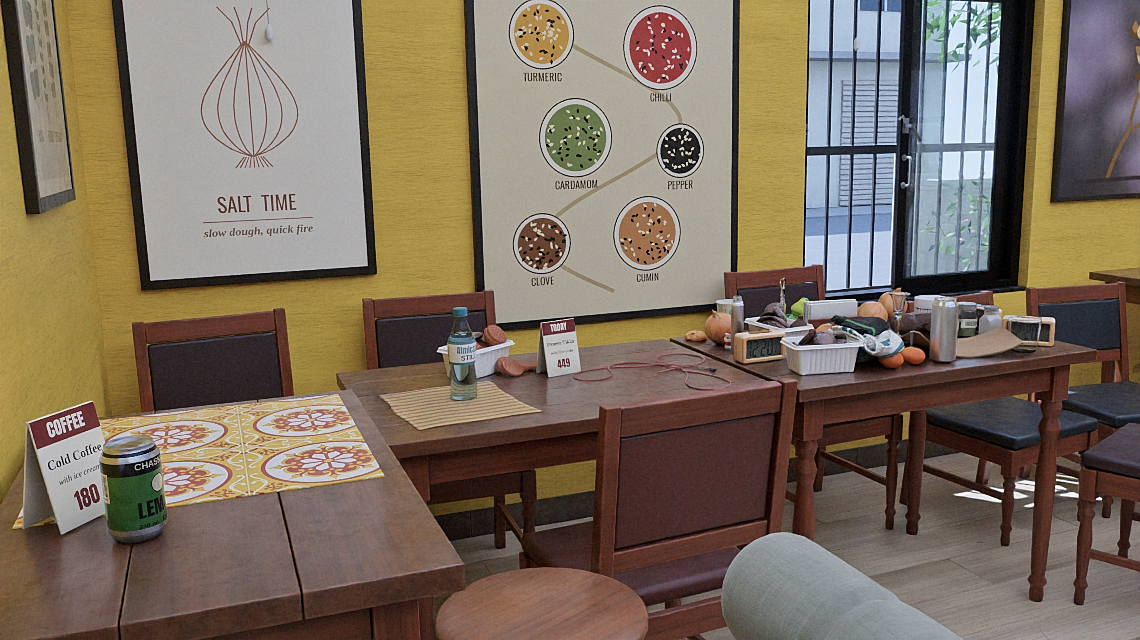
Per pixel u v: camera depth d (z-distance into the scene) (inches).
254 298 114.52
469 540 128.96
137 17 104.22
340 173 114.93
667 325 135.59
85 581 39.43
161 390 104.53
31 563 41.25
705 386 90.09
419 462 77.53
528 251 125.30
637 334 134.09
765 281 134.54
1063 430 123.70
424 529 44.18
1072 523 129.57
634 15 125.16
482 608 57.81
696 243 134.15
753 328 105.92
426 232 120.79
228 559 41.34
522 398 87.32
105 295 108.49
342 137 114.32
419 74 117.18
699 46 129.28
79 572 40.29
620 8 124.30
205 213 110.16
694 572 77.64
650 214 130.81
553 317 128.14
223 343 107.34
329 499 48.20
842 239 509.10
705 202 133.59
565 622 55.96
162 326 104.55
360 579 39.19
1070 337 144.06
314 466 53.03
